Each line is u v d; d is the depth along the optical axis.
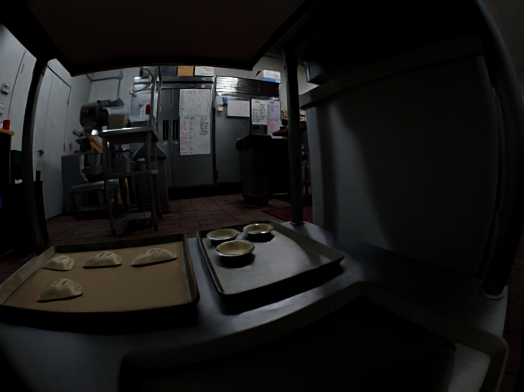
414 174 0.356
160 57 0.392
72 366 0.063
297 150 0.606
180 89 2.605
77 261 0.284
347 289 0.239
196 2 0.226
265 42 0.410
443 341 0.118
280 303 0.252
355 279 0.296
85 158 1.459
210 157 3.003
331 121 0.553
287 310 0.235
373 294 0.230
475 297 0.160
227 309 0.236
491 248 0.280
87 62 0.270
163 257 0.360
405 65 0.304
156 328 0.176
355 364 0.130
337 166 0.562
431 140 0.307
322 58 0.568
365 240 0.498
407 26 0.283
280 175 2.655
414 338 0.140
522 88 1.770
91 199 1.860
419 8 0.231
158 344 0.151
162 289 0.261
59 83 1.292
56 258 0.236
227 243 0.433
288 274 0.329
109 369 0.089
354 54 0.451
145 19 0.227
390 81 0.357
